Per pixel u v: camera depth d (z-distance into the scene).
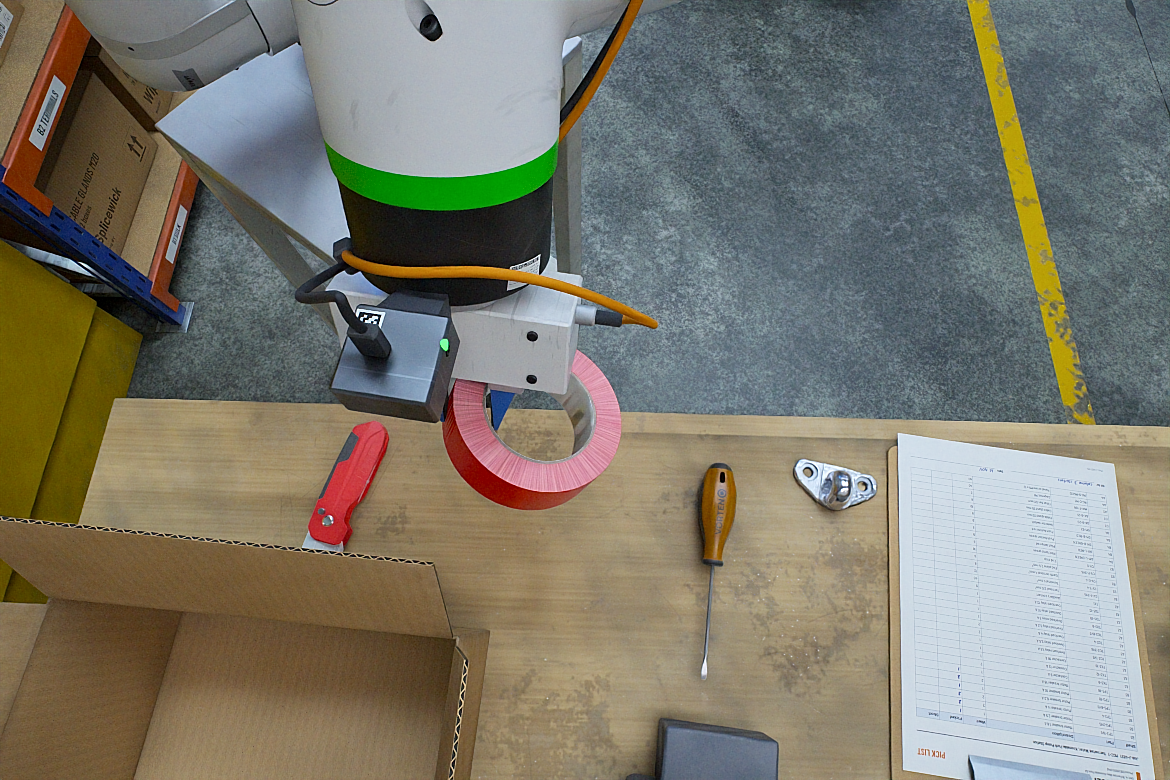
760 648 0.552
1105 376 1.615
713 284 1.692
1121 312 1.677
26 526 0.343
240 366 1.600
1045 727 0.530
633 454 0.609
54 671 0.424
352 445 0.589
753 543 0.582
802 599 0.566
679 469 0.605
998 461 0.607
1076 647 0.551
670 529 0.586
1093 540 0.582
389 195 0.250
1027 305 1.681
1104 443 0.618
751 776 0.476
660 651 0.551
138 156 1.583
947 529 0.584
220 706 0.530
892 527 0.585
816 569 0.575
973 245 1.741
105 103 1.469
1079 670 0.545
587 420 0.442
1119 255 1.735
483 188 0.251
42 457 1.309
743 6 2.030
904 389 1.598
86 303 1.413
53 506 1.363
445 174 0.242
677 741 0.483
